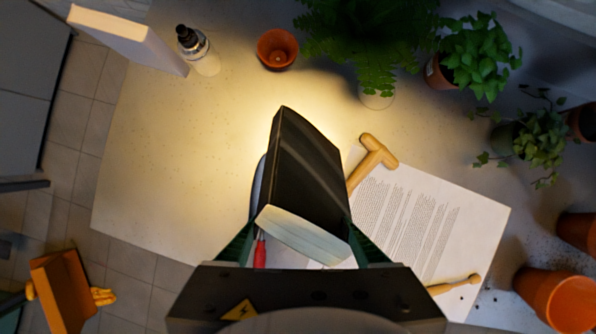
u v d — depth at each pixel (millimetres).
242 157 527
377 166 540
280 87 524
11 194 1338
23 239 1355
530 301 503
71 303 1161
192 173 524
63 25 1180
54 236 1365
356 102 532
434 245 556
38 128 1217
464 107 544
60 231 1365
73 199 1361
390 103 536
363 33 418
